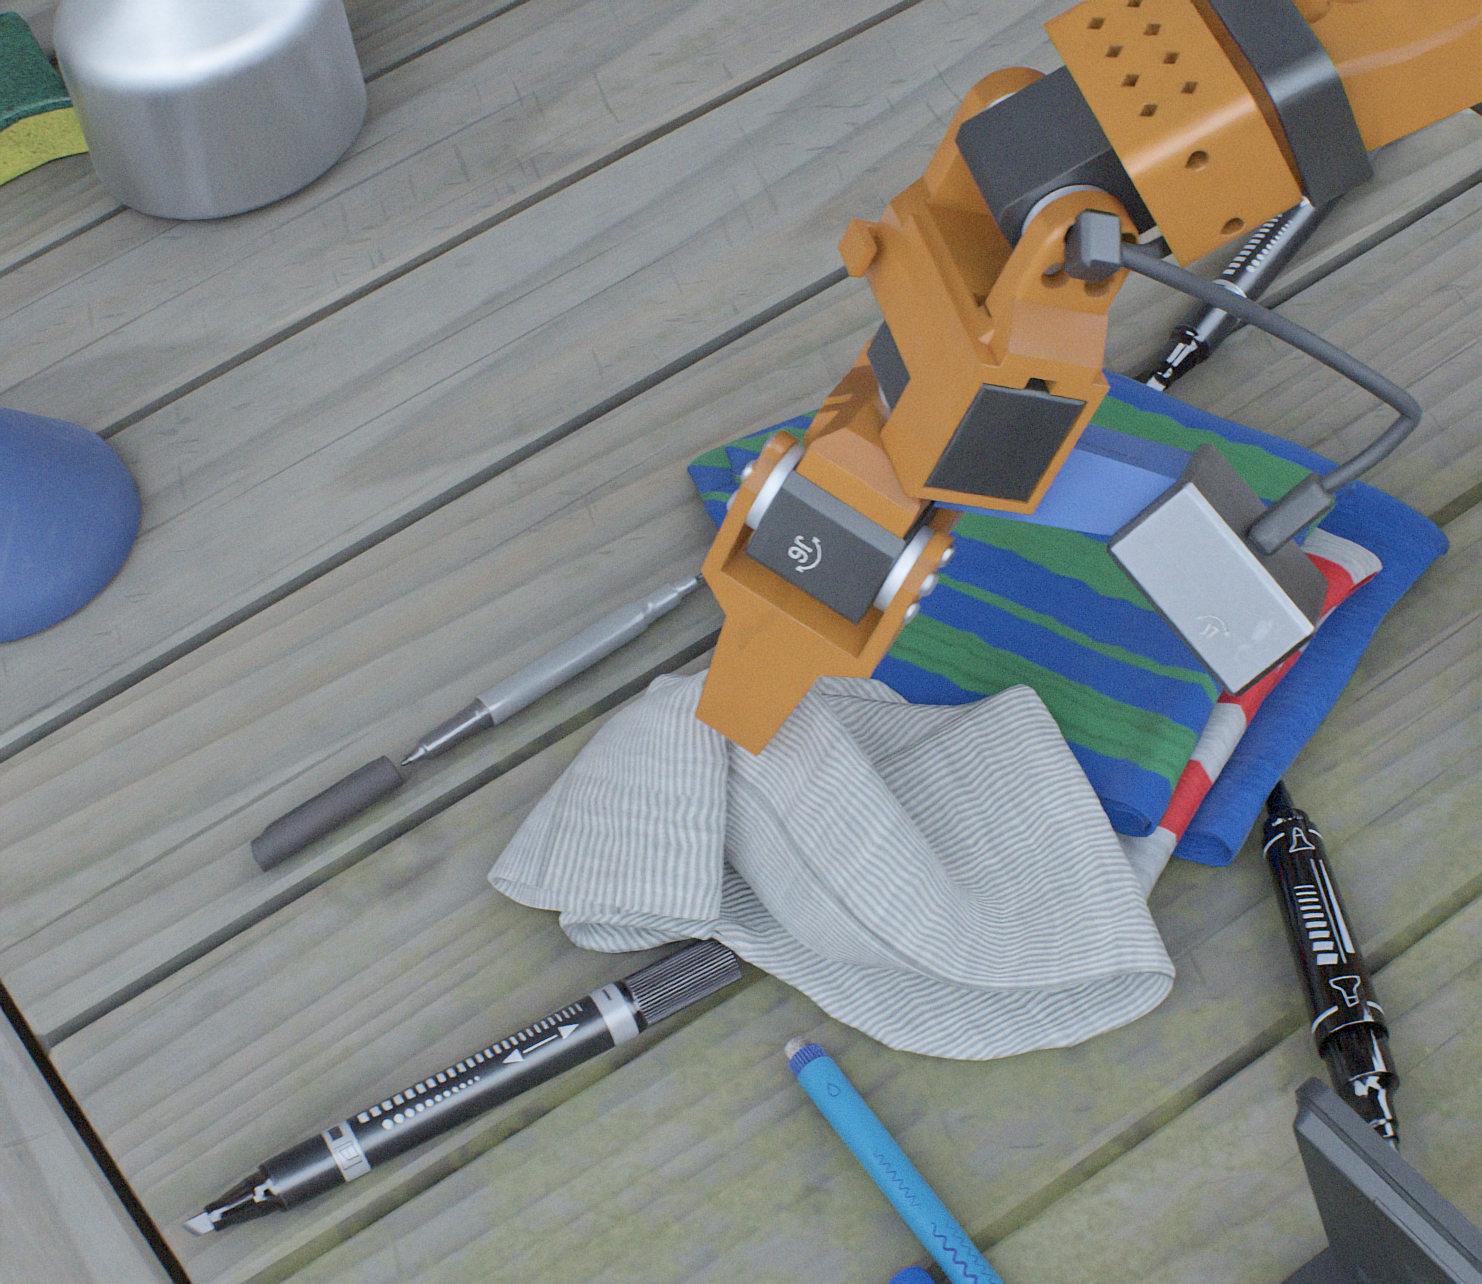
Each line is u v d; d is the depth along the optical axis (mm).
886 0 947
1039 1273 632
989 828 689
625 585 786
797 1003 687
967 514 753
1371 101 545
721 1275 642
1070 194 551
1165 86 546
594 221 889
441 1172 678
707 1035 686
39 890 741
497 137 924
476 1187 666
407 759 746
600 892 682
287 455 838
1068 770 683
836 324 845
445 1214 662
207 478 836
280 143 895
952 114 903
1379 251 837
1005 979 657
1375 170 862
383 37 970
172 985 715
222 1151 680
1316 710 707
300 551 811
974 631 725
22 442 798
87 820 755
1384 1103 632
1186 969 681
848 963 679
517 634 779
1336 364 563
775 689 632
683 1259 646
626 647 771
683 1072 678
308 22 882
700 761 669
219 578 808
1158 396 764
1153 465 591
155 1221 671
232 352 872
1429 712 722
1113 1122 656
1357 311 821
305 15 880
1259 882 695
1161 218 549
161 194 903
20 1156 685
